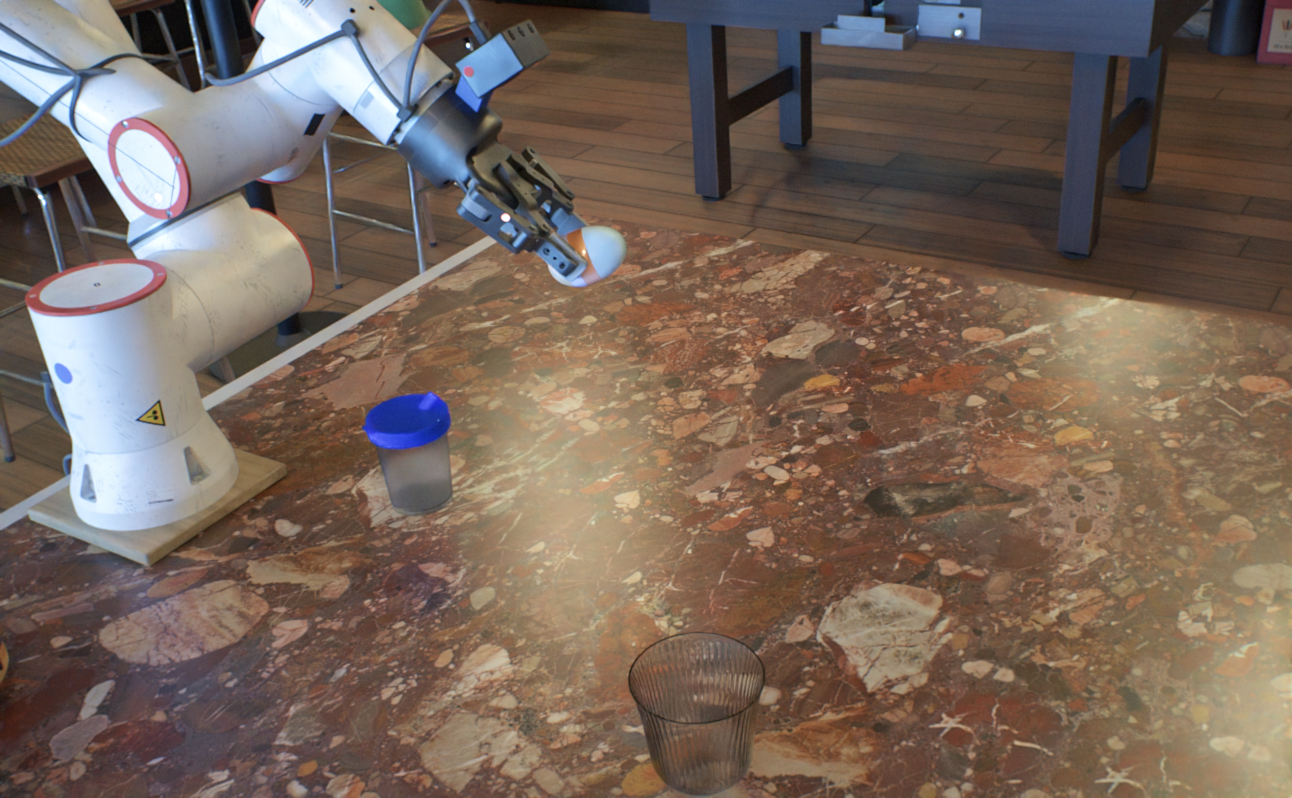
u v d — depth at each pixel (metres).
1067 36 3.352
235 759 0.915
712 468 1.212
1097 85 3.400
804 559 1.077
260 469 1.241
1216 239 3.709
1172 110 4.776
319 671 0.993
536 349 1.460
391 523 1.167
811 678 0.949
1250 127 4.548
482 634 1.019
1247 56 5.335
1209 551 1.050
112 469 1.146
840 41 3.615
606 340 1.468
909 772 0.861
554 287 1.610
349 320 1.571
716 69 4.043
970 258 3.709
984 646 0.967
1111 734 0.879
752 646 0.985
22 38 0.962
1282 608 0.982
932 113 4.943
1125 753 0.863
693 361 1.407
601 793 0.863
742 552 1.092
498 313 1.553
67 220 4.533
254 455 1.265
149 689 0.988
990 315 1.457
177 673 1.003
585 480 1.209
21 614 1.084
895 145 4.639
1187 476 1.147
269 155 1.015
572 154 4.800
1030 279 3.555
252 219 1.242
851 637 0.986
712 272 1.618
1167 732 0.877
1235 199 3.967
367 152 4.995
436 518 1.169
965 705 0.913
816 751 0.884
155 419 1.140
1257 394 1.264
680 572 1.073
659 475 1.208
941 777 0.855
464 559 1.110
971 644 0.970
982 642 0.971
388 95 0.964
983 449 1.209
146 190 0.969
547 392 1.367
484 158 1.006
